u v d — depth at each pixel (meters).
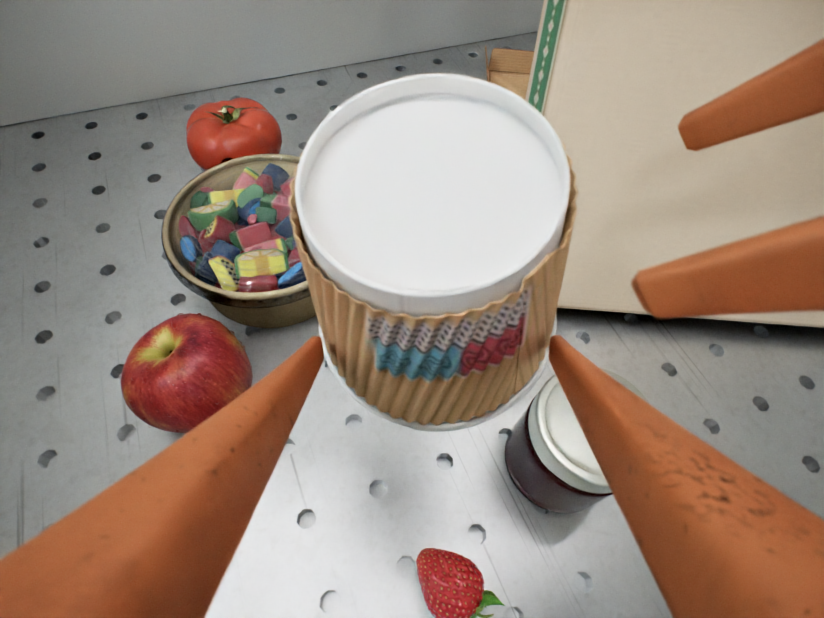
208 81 0.543
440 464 0.352
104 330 0.381
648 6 0.281
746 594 0.056
